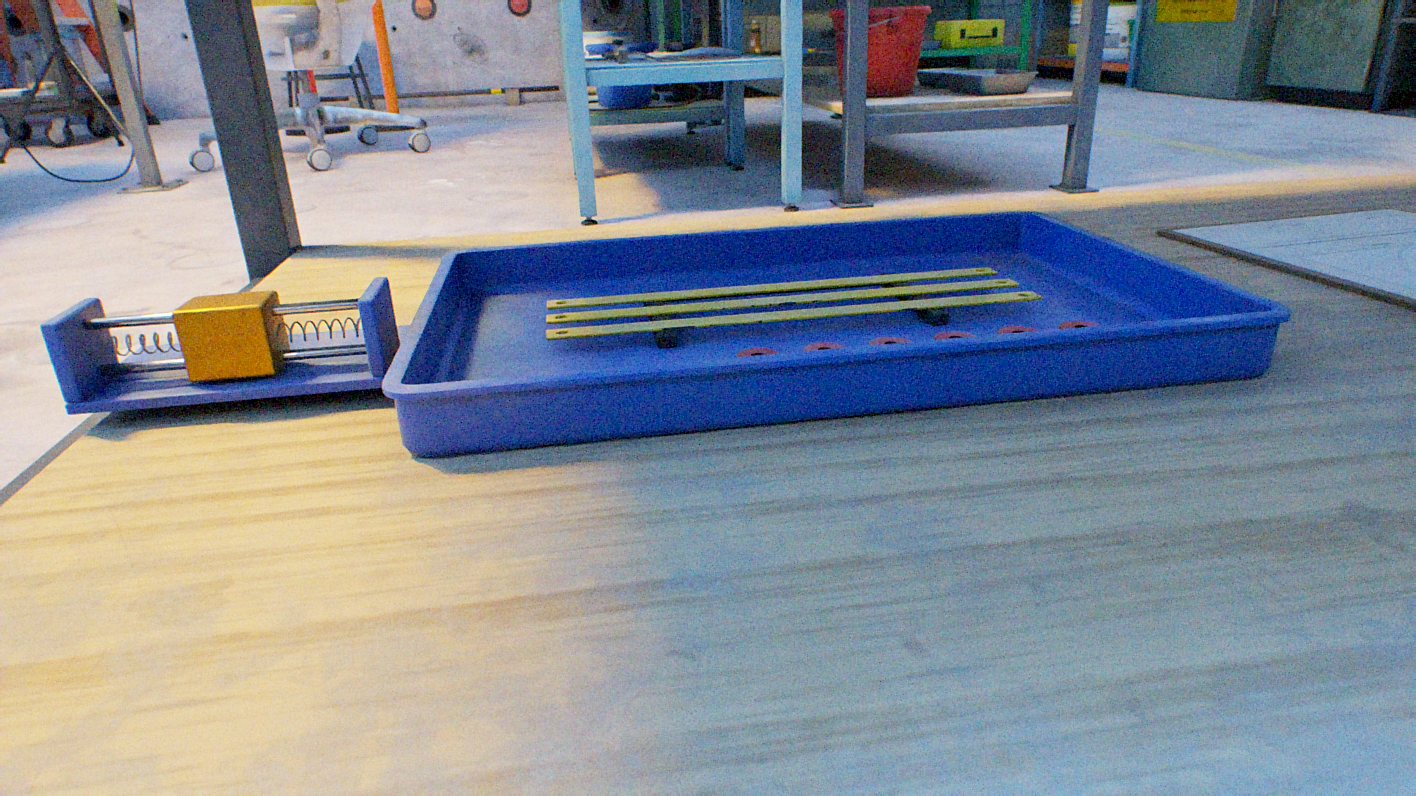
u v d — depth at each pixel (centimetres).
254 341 44.3
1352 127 280.5
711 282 63.4
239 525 34.9
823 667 26.0
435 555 32.4
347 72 485.4
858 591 29.4
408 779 22.7
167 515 35.9
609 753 23.3
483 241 80.4
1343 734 22.9
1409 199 82.6
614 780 22.4
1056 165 233.2
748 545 32.2
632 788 22.2
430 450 39.2
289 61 282.4
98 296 146.5
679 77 176.3
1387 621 27.0
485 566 31.6
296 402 46.5
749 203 200.1
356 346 46.5
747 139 308.2
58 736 24.6
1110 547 31.2
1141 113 338.2
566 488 36.7
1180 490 34.7
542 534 33.4
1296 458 36.8
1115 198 87.9
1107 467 36.7
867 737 23.4
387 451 40.6
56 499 37.5
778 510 34.4
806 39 514.2
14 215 221.3
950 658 26.2
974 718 23.9
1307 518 32.5
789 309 56.8
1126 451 37.9
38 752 24.1
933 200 195.6
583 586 30.2
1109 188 201.0
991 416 41.7
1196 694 24.5
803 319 54.9
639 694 25.3
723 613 28.6
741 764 22.7
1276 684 24.7
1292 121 299.7
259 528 34.6
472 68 493.8
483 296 62.2
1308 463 36.4
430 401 38.4
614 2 528.1
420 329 45.5
